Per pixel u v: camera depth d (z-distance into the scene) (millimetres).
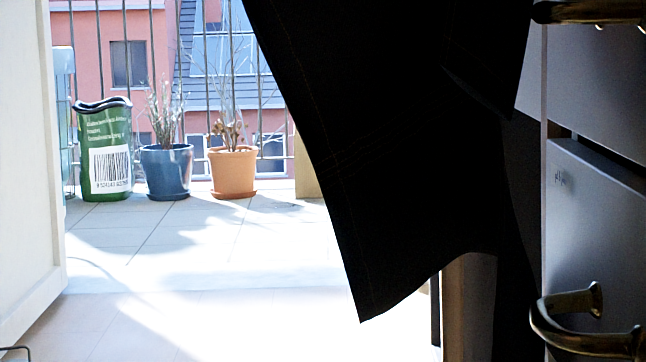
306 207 4027
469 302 1695
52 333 2552
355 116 669
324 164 667
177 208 4088
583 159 653
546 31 796
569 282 694
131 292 2894
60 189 2837
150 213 4005
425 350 2337
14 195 2486
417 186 702
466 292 1692
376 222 692
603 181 602
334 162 669
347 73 665
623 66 557
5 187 2419
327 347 2377
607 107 590
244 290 2876
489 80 627
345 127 668
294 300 2763
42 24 2722
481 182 726
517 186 1665
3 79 2429
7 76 2460
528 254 1682
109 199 4264
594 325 632
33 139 2658
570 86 677
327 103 663
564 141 737
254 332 2504
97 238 3596
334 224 677
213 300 2788
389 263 715
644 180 573
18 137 2531
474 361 1710
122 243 3507
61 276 2826
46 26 2746
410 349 2346
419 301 2718
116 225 3797
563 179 701
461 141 704
